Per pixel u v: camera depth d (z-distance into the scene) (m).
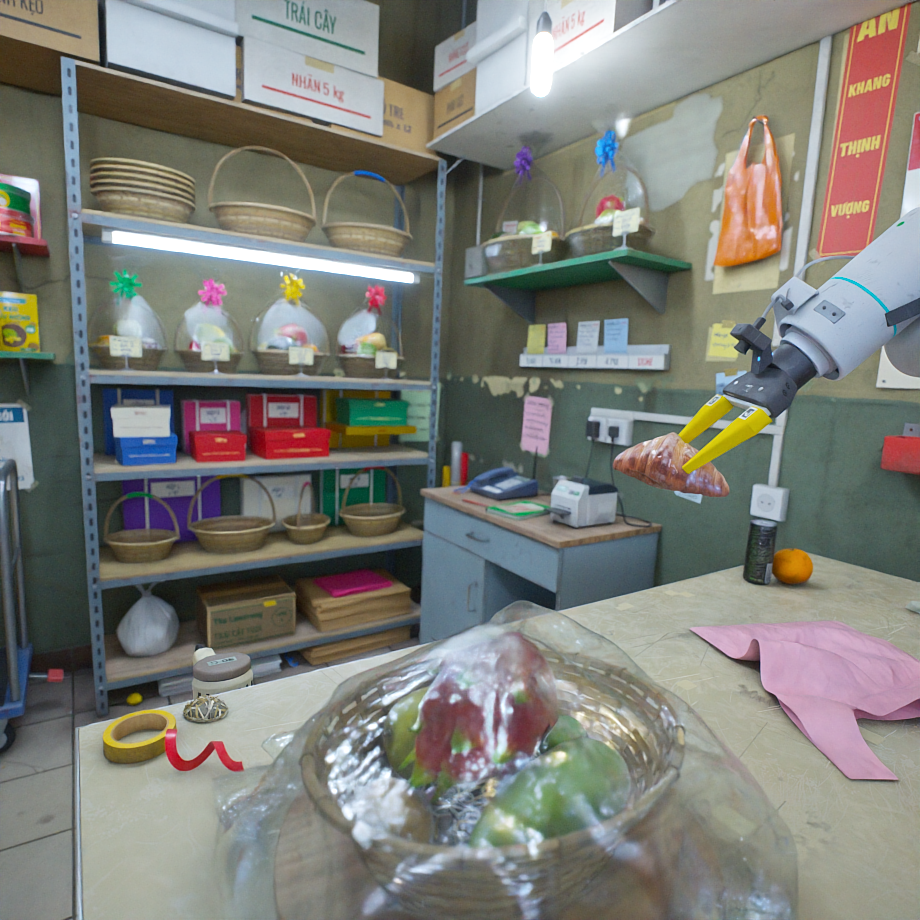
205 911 0.434
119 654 2.197
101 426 2.239
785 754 0.653
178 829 0.510
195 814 0.529
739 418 0.674
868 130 1.394
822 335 0.653
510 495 2.242
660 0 1.513
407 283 2.846
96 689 1.999
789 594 1.167
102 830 0.505
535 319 2.450
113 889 0.448
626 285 2.040
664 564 1.962
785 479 1.609
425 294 2.908
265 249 2.241
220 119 2.070
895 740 0.686
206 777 0.577
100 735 0.634
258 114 2.017
